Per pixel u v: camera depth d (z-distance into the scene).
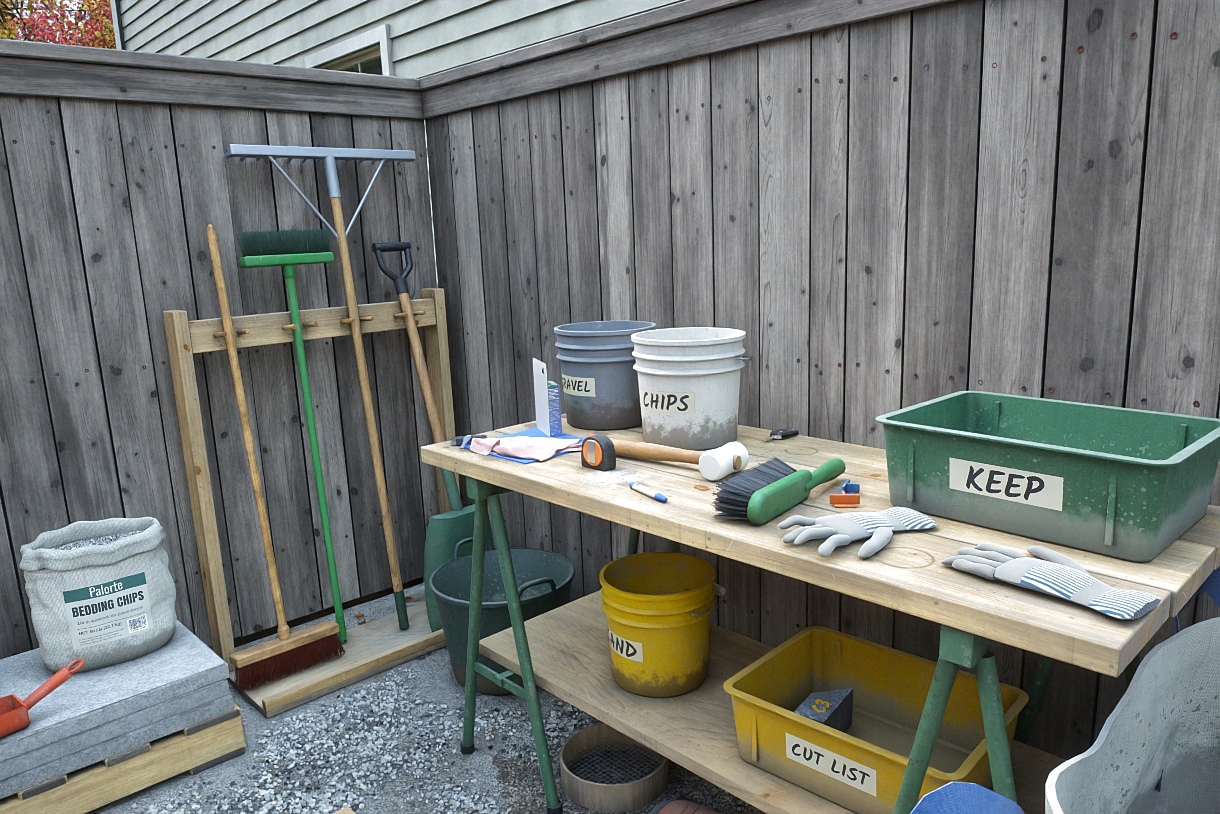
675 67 2.103
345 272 2.652
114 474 2.402
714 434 1.836
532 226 2.607
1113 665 0.941
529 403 2.771
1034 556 1.196
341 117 2.728
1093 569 1.144
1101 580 1.108
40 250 2.213
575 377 2.049
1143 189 1.446
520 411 2.815
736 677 1.587
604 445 1.699
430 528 2.714
